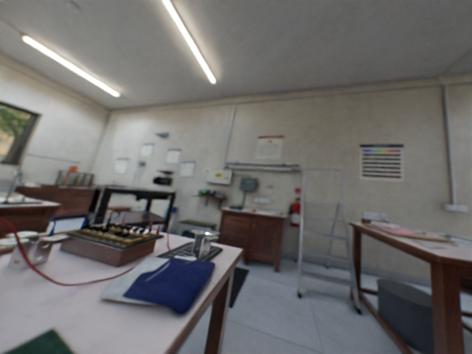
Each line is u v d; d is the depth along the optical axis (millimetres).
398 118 2072
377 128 2116
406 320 944
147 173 3078
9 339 221
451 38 1586
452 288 620
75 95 3185
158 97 3135
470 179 1746
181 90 2841
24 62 2493
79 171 3383
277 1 1415
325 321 1049
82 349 217
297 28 1625
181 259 479
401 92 2129
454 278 624
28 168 2706
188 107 3148
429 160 1885
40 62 2460
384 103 2159
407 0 1327
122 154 3391
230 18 1589
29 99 2635
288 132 2453
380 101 2178
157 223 1420
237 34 1743
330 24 1560
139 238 521
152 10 1581
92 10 1633
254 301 1181
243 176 2504
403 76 2097
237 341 851
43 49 2139
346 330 991
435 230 1736
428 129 1954
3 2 1635
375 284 1601
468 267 624
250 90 2666
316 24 1571
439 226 1734
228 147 2696
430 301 969
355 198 2013
